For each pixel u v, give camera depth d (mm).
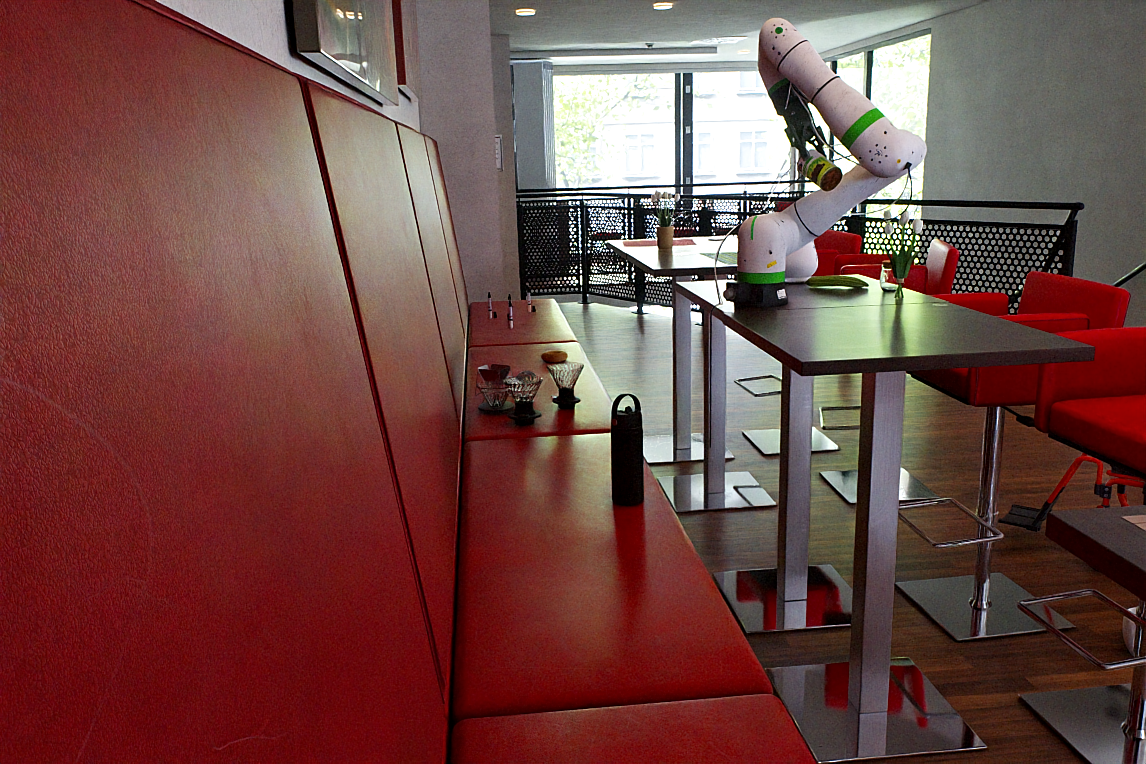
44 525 344
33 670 319
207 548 501
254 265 717
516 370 3472
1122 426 2103
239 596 537
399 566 1138
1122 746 2326
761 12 7926
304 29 1521
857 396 5724
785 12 7970
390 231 1742
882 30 10070
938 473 4338
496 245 5307
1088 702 2512
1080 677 2654
